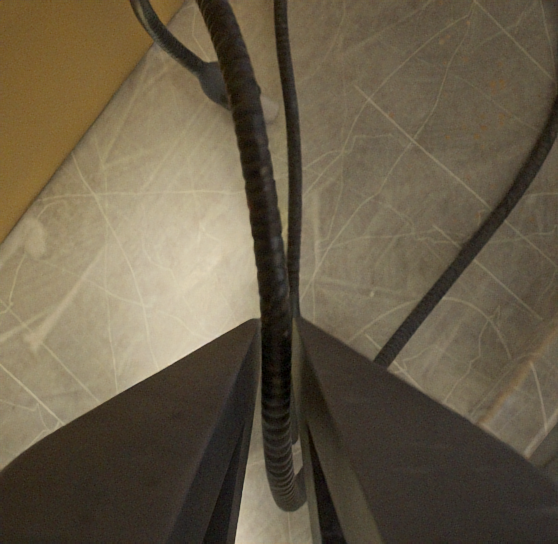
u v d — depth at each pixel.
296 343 0.139
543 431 0.276
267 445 0.143
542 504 0.080
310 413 0.123
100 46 0.260
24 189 0.282
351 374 0.115
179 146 0.301
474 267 0.301
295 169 0.294
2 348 0.294
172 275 0.298
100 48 0.261
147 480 0.085
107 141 0.300
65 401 0.294
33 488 0.081
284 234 0.300
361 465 0.089
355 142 0.302
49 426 0.293
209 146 0.301
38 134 0.262
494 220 0.296
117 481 0.084
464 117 0.304
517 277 0.301
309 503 0.128
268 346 0.134
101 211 0.298
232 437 0.115
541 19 0.307
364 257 0.300
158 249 0.298
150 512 0.079
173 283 0.297
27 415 0.293
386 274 0.300
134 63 0.295
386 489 0.083
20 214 0.291
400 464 0.089
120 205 0.299
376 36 0.305
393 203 0.301
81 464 0.087
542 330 0.287
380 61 0.304
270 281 0.130
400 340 0.275
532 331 0.300
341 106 0.303
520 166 0.303
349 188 0.301
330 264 0.299
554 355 0.277
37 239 0.297
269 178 0.130
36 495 0.080
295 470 0.295
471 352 0.299
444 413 0.101
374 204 0.301
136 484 0.084
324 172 0.301
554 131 0.299
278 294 0.131
